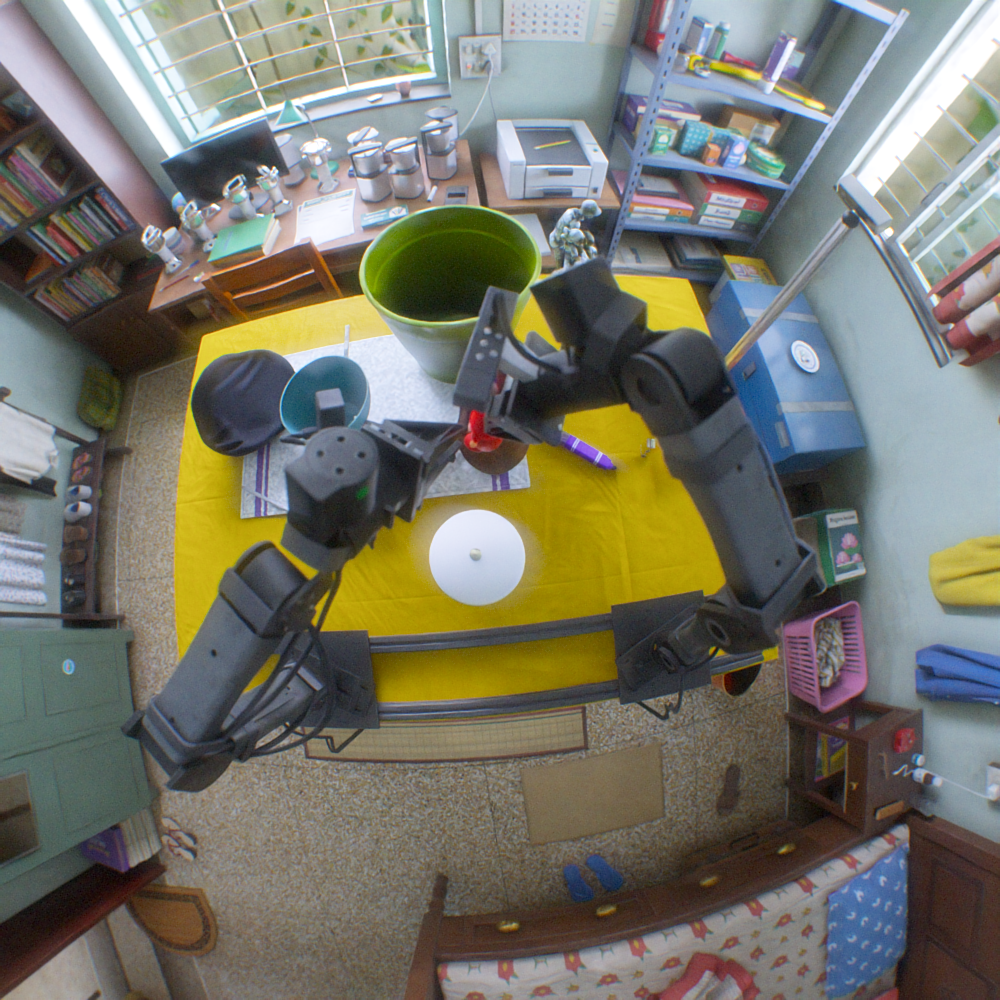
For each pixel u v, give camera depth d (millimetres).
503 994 762
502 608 775
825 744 1296
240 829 1383
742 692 1273
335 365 780
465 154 1264
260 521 806
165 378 1896
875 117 749
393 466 406
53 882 847
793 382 1261
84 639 1210
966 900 563
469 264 772
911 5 448
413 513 455
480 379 349
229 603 319
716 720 1535
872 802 905
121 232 1062
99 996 972
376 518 384
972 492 823
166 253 1075
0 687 754
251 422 783
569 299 299
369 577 785
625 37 875
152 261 1337
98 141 729
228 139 905
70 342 1535
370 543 448
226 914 1244
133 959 1088
